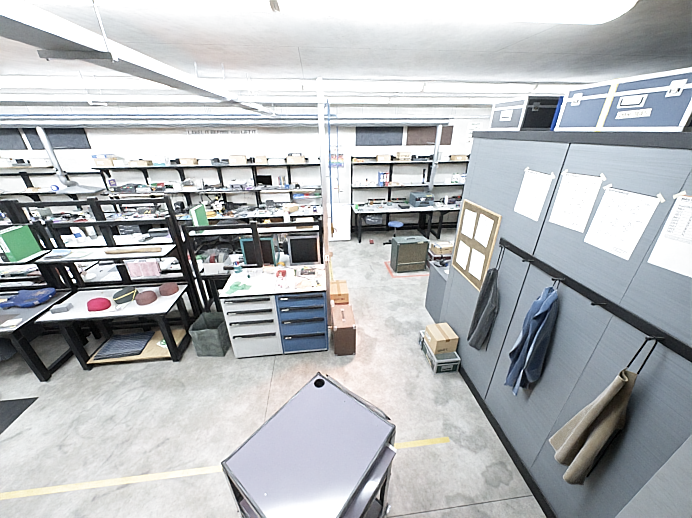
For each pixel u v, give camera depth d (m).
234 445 2.303
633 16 1.144
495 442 2.315
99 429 2.431
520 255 1.977
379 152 6.268
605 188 1.381
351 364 3.090
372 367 3.050
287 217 3.314
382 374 2.962
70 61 1.838
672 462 0.853
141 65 1.022
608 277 1.391
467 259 2.690
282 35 1.352
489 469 2.132
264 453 1.287
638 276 1.259
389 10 0.884
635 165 1.248
